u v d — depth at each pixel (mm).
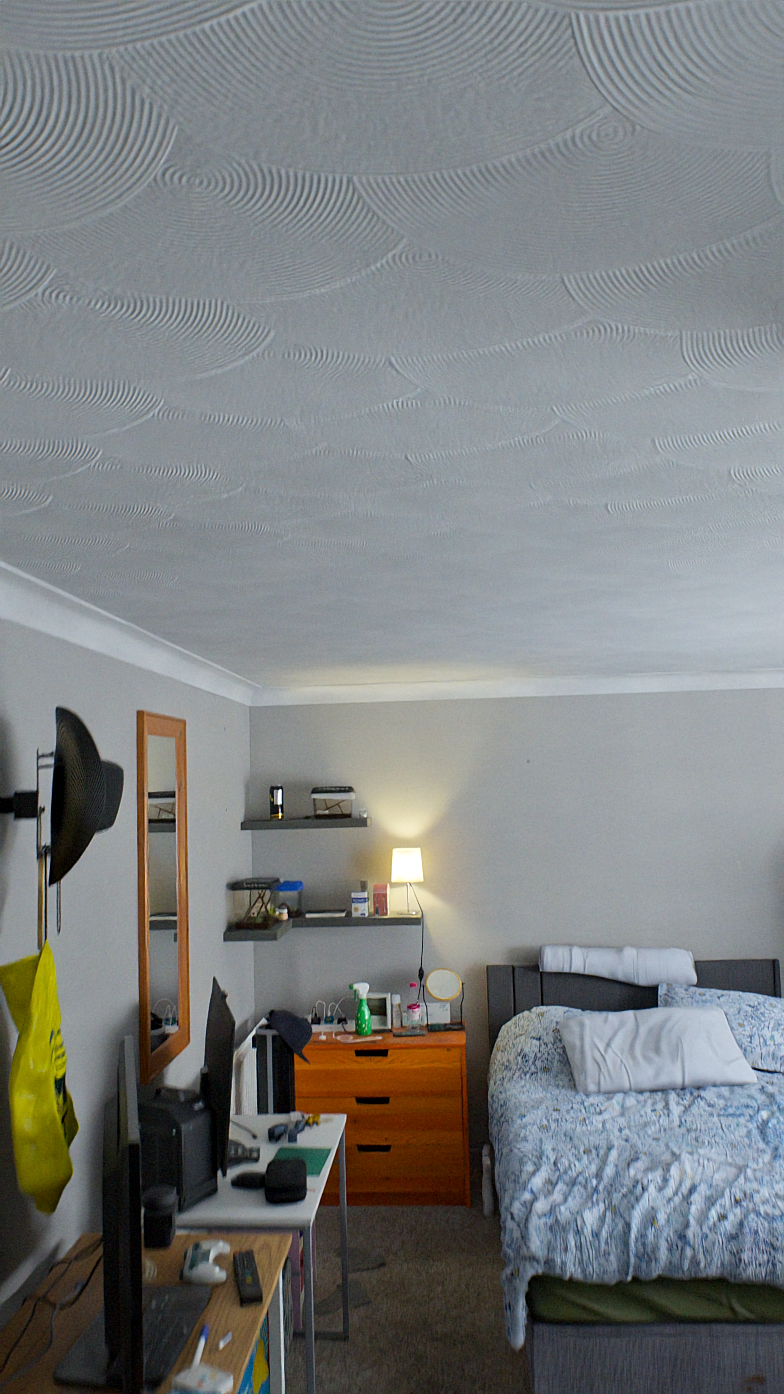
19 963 1902
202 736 3871
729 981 4412
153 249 855
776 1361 2526
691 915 4536
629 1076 3689
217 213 804
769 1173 2869
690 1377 2538
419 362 1106
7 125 686
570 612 2824
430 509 1710
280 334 1027
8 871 2160
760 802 4560
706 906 4536
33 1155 1692
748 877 4534
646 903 4556
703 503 1719
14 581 2127
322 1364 2994
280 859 4693
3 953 2120
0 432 1279
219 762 4133
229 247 856
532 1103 3592
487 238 854
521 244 865
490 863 4622
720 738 4599
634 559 2153
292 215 810
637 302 978
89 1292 2076
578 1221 2600
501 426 1316
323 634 3101
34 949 2276
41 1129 1724
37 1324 1951
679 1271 2508
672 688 4627
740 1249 2510
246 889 4130
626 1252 2530
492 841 4631
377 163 744
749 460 1487
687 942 4527
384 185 773
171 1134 2512
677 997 4228
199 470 1461
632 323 1024
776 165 758
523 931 4583
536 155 740
